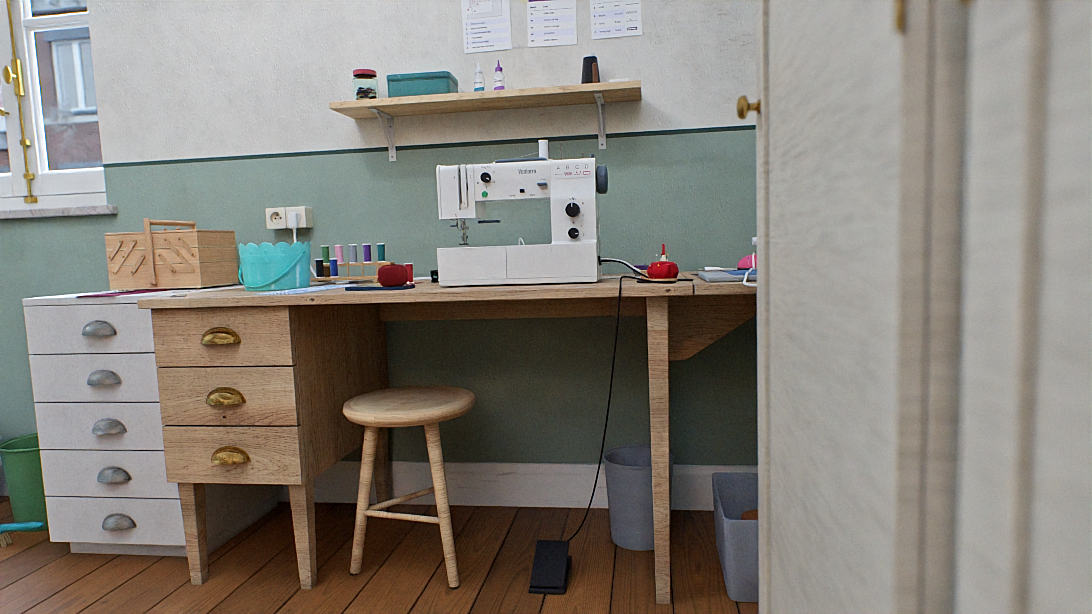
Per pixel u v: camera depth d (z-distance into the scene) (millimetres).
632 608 1519
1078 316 304
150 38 2169
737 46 1918
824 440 674
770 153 928
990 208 364
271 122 2140
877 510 497
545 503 2126
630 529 1798
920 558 463
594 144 2004
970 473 393
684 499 2061
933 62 429
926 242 442
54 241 2294
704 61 1935
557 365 2089
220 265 2048
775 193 899
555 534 1922
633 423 2074
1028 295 337
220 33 2134
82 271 2291
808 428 741
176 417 1623
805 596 774
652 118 1972
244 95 2144
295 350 1582
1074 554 311
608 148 1999
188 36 2150
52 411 1820
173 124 2188
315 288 1732
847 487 599
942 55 427
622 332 2049
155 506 1805
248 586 1684
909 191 440
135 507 1814
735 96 1933
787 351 844
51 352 1802
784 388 868
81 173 2410
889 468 470
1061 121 313
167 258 1964
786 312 845
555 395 2100
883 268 473
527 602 1560
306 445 1618
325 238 2154
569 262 1540
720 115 1944
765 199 947
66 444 1825
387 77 1924
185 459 1632
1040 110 327
